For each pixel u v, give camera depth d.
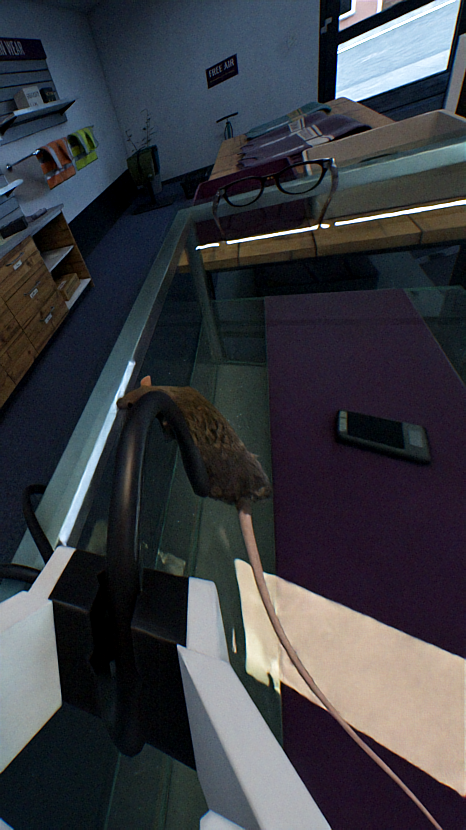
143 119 4.162
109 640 0.060
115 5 3.530
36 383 1.839
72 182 3.207
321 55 3.029
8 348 1.719
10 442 1.522
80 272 2.603
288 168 0.425
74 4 3.304
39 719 0.050
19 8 2.642
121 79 3.980
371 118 1.089
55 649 0.054
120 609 0.056
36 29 2.832
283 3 2.931
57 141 2.447
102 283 2.627
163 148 4.279
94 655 0.054
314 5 2.850
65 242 2.459
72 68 3.346
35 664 0.052
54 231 2.438
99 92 3.883
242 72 3.384
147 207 3.927
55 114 2.957
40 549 0.162
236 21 3.155
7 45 2.402
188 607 0.051
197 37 3.374
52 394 1.689
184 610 0.051
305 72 3.156
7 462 1.423
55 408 1.585
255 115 3.570
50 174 2.434
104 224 3.783
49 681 0.053
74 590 0.058
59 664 0.054
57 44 3.120
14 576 0.172
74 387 1.658
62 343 2.092
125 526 0.061
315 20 2.905
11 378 1.726
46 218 2.059
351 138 0.797
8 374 1.708
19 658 0.051
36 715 0.050
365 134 0.780
